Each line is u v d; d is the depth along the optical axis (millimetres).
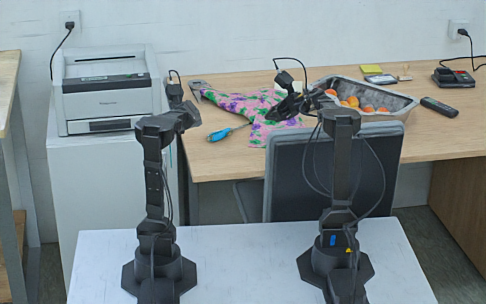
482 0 3088
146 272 1954
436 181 3362
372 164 2291
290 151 2209
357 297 1881
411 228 3348
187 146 2462
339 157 1921
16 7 2753
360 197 2353
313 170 2262
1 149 2289
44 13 2783
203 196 3278
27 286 2927
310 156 2232
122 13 2840
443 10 3077
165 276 1957
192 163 2361
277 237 2200
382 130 2262
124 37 2885
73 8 2796
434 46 3147
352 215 1980
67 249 2696
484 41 3179
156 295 1879
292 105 2292
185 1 2864
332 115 1903
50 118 2696
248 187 2768
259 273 2048
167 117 1927
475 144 2477
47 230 3214
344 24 3027
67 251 2700
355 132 1920
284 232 2223
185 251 2138
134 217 2685
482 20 3131
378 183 2336
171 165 2389
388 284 2002
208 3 2885
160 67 2969
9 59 2728
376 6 3016
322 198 2327
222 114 2678
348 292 1889
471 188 3025
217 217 3341
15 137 2919
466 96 2826
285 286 1997
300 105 2146
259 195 2708
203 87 2807
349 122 1910
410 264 2080
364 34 3063
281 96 2753
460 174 3116
